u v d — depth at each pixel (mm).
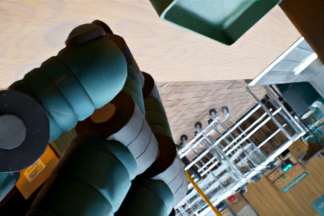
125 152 123
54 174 120
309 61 1638
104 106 128
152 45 582
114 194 119
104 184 117
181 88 4912
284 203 13500
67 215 111
